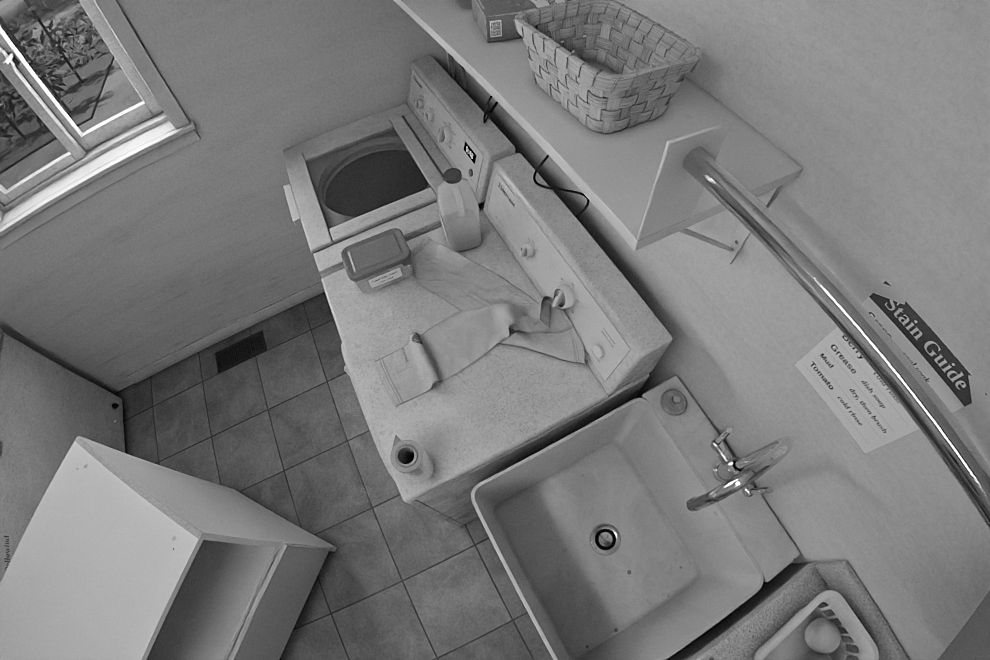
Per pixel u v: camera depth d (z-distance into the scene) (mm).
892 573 601
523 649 1456
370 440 1880
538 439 1010
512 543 1162
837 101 429
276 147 1527
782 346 697
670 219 450
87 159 1208
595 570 1118
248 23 1131
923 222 394
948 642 501
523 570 1122
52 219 1204
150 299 1720
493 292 1151
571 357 1037
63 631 735
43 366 1463
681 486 1026
